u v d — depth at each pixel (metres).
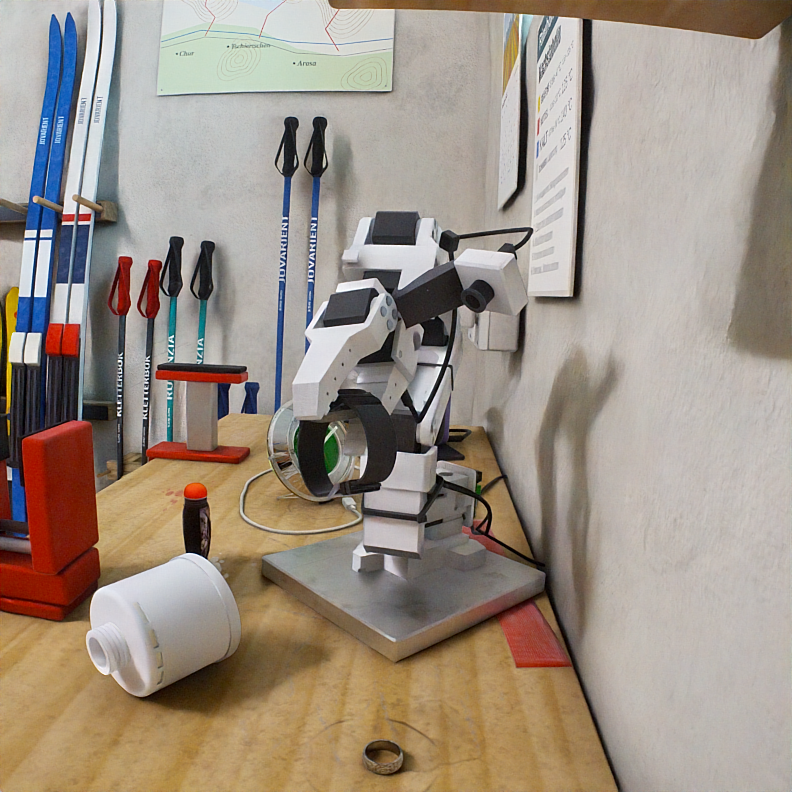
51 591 0.424
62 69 1.571
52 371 1.513
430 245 0.405
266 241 1.601
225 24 1.518
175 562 0.387
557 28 0.542
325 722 0.345
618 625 0.344
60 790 0.268
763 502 0.198
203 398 0.886
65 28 1.501
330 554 0.546
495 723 0.349
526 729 0.343
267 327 1.632
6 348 1.658
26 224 1.531
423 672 0.402
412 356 0.399
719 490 0.232
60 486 0.423
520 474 0.765
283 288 1.517
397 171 1.557
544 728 0.344
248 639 0.431
